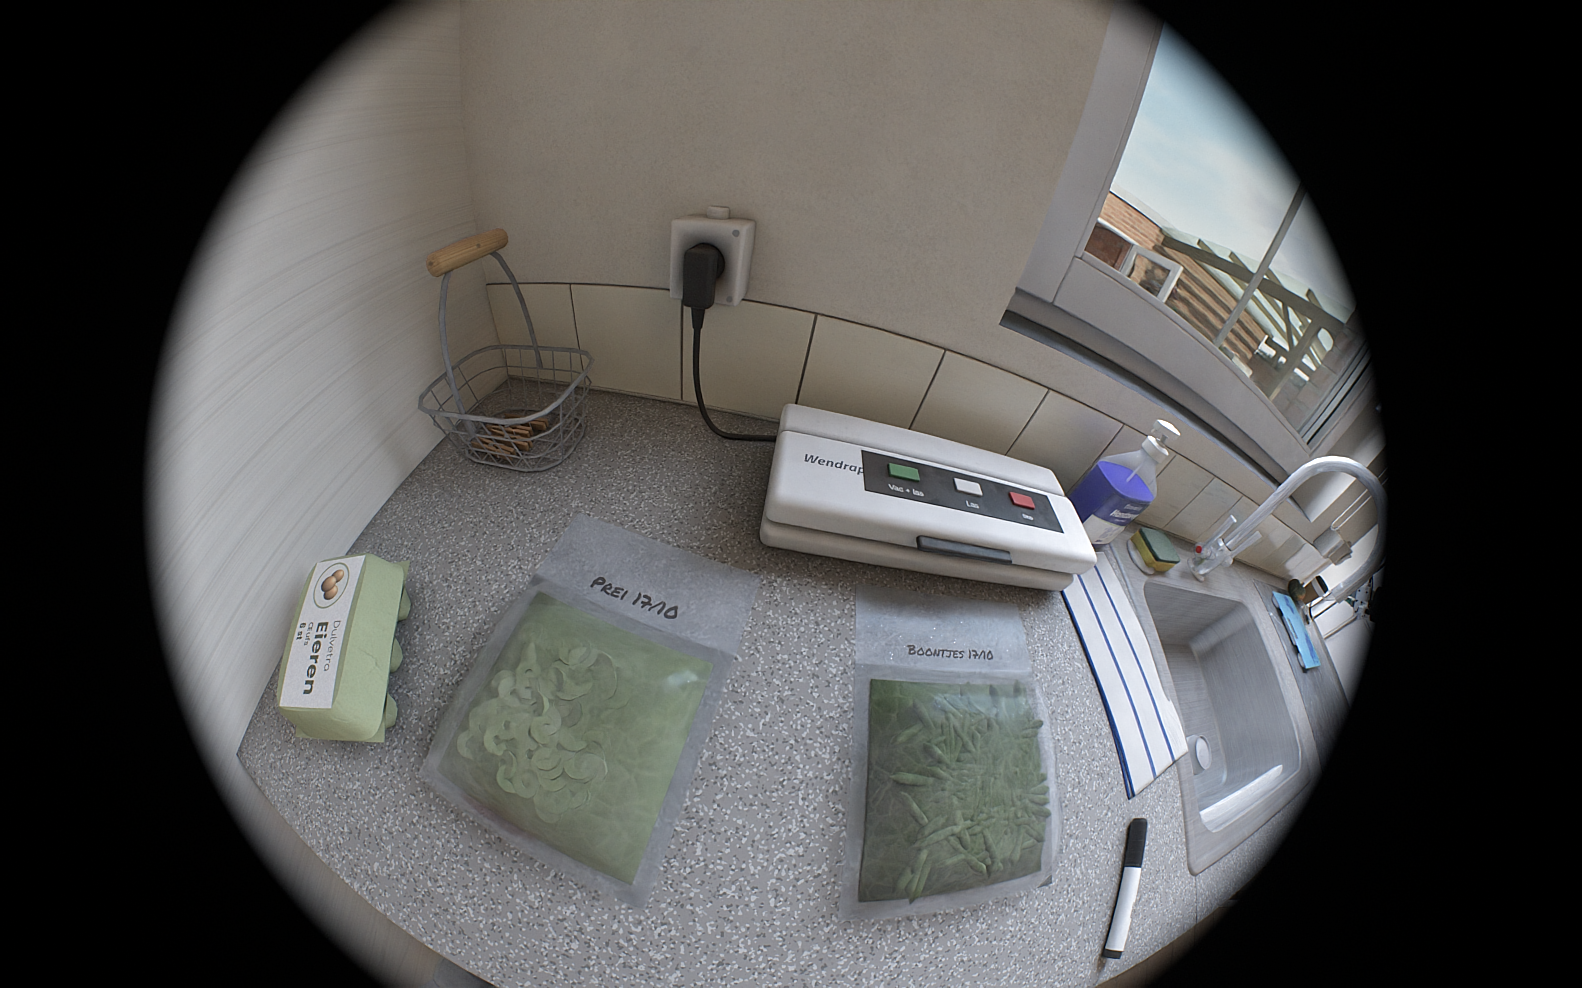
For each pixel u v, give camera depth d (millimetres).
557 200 294
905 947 127
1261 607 364
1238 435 379
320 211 122
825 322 367
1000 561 284
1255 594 389
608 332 411
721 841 178
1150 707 244
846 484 305
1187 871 109
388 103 119
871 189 262
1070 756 221
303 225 113
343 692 127
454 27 113
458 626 239
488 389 445
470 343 383
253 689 116
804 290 350
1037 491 344
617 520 338
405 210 209
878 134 223
